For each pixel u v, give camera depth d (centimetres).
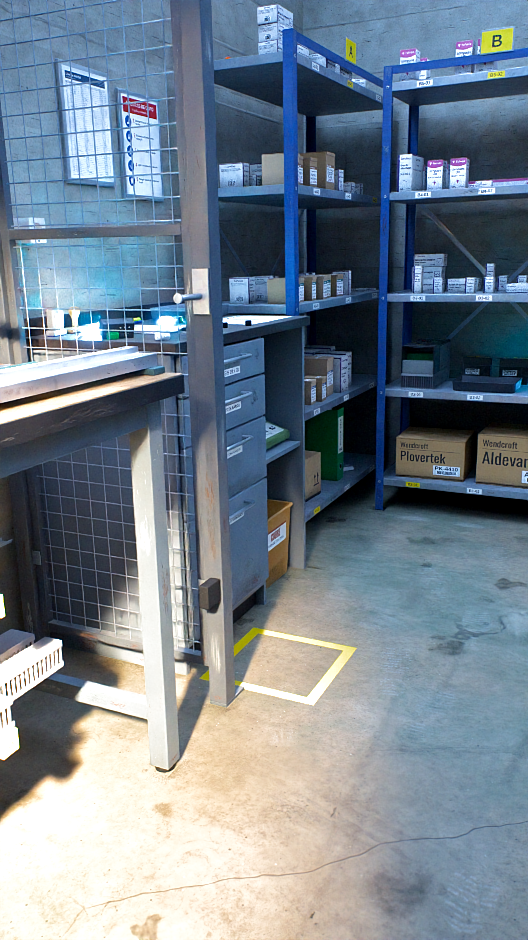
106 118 249.6
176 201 291.2
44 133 227.7
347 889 148.9
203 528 197.3
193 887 150.2
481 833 162.3
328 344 404.9
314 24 370.1
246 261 344.3
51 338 216.8
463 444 345.4
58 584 237.0
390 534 331.6
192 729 199.1
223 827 165.3
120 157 258.9
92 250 251.2
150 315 273.9
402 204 372.4
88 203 247.4
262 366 244.3
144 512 166.7
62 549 232.9
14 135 217.6
